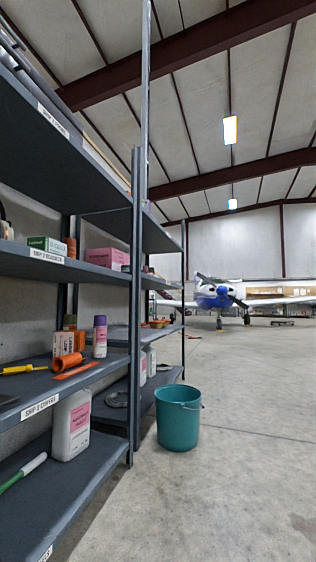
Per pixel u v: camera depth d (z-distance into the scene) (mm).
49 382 733
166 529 781
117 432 1369
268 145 9416
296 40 5791
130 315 1159
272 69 6450
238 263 15380
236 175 10756
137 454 1170
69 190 1034
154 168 10500
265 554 704
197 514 837
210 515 833
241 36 4938
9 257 572
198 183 11318
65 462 937
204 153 9741
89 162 829
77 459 955
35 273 872
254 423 1480
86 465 920
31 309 1114
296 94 7293
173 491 940
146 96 2745
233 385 2173
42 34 5236
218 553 706
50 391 658
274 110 7880
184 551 712
